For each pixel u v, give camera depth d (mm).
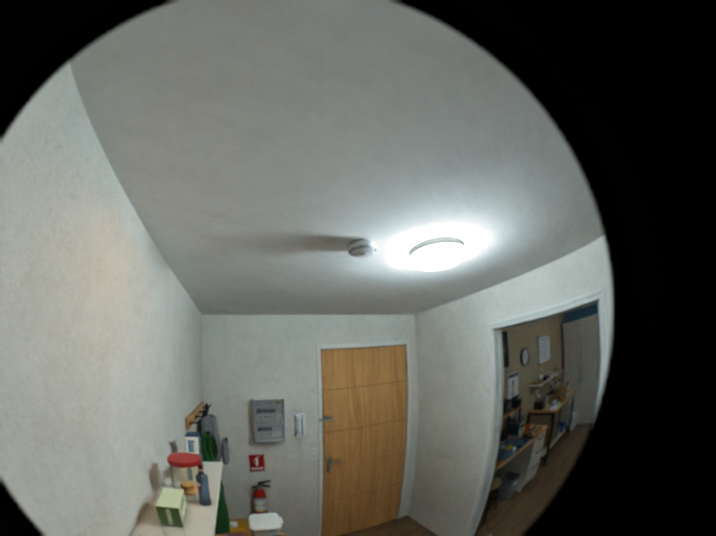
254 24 186
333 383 2306
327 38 214
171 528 471
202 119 381
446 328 2073
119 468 471
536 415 2380
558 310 895
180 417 1233
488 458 1304
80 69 160
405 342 2494
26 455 173
